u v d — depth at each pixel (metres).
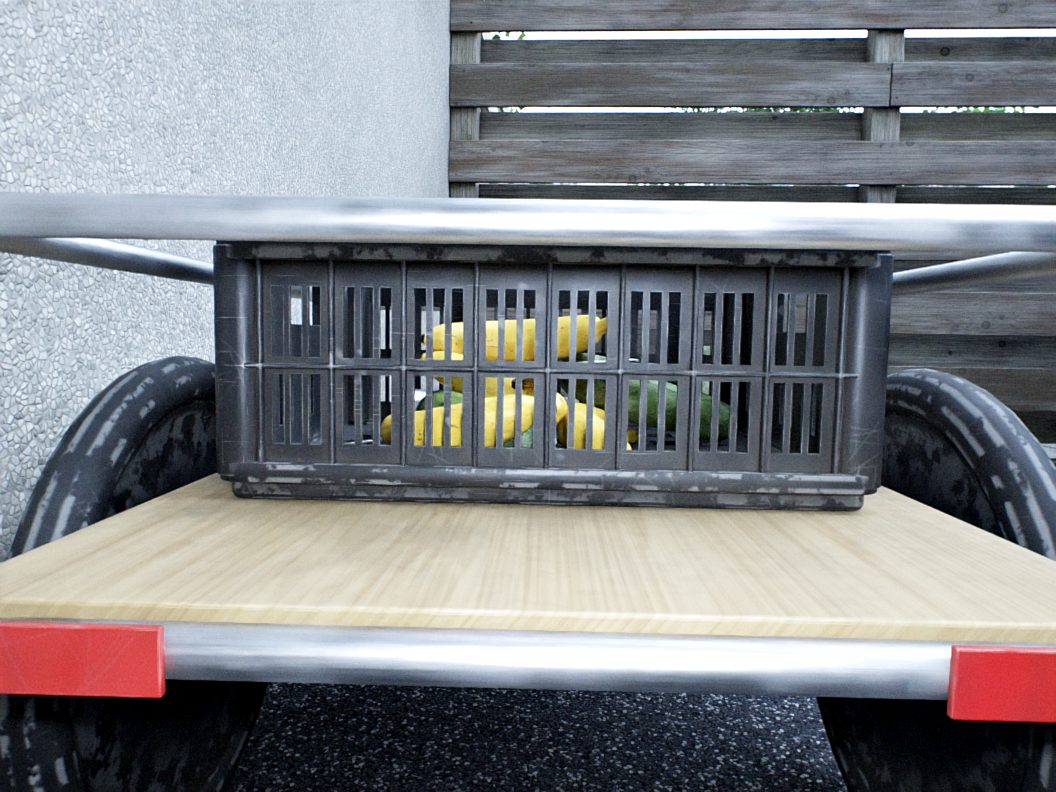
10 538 0.571
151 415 0.500
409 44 1.938
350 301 0.692
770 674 0.257
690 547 0.353
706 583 0.301
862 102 2.505
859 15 2.482
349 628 0.268
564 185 2.700
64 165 0.623
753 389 0.425
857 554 0.346
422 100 2.124
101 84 0.670
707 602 0.280
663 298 0.422
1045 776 0.397
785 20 2.497
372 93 1.587
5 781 0.398
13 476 0.573
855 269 0.416
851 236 0.248
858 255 0.411
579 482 0.425
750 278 0.420
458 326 0.597
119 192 0.700
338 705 0.817
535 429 0.430
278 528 0.375
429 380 0.429
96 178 0.666
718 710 0.821
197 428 0.599
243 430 0.428
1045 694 0.251
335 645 0.262
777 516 0.419
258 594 0.280
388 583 0.295
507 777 0.689
